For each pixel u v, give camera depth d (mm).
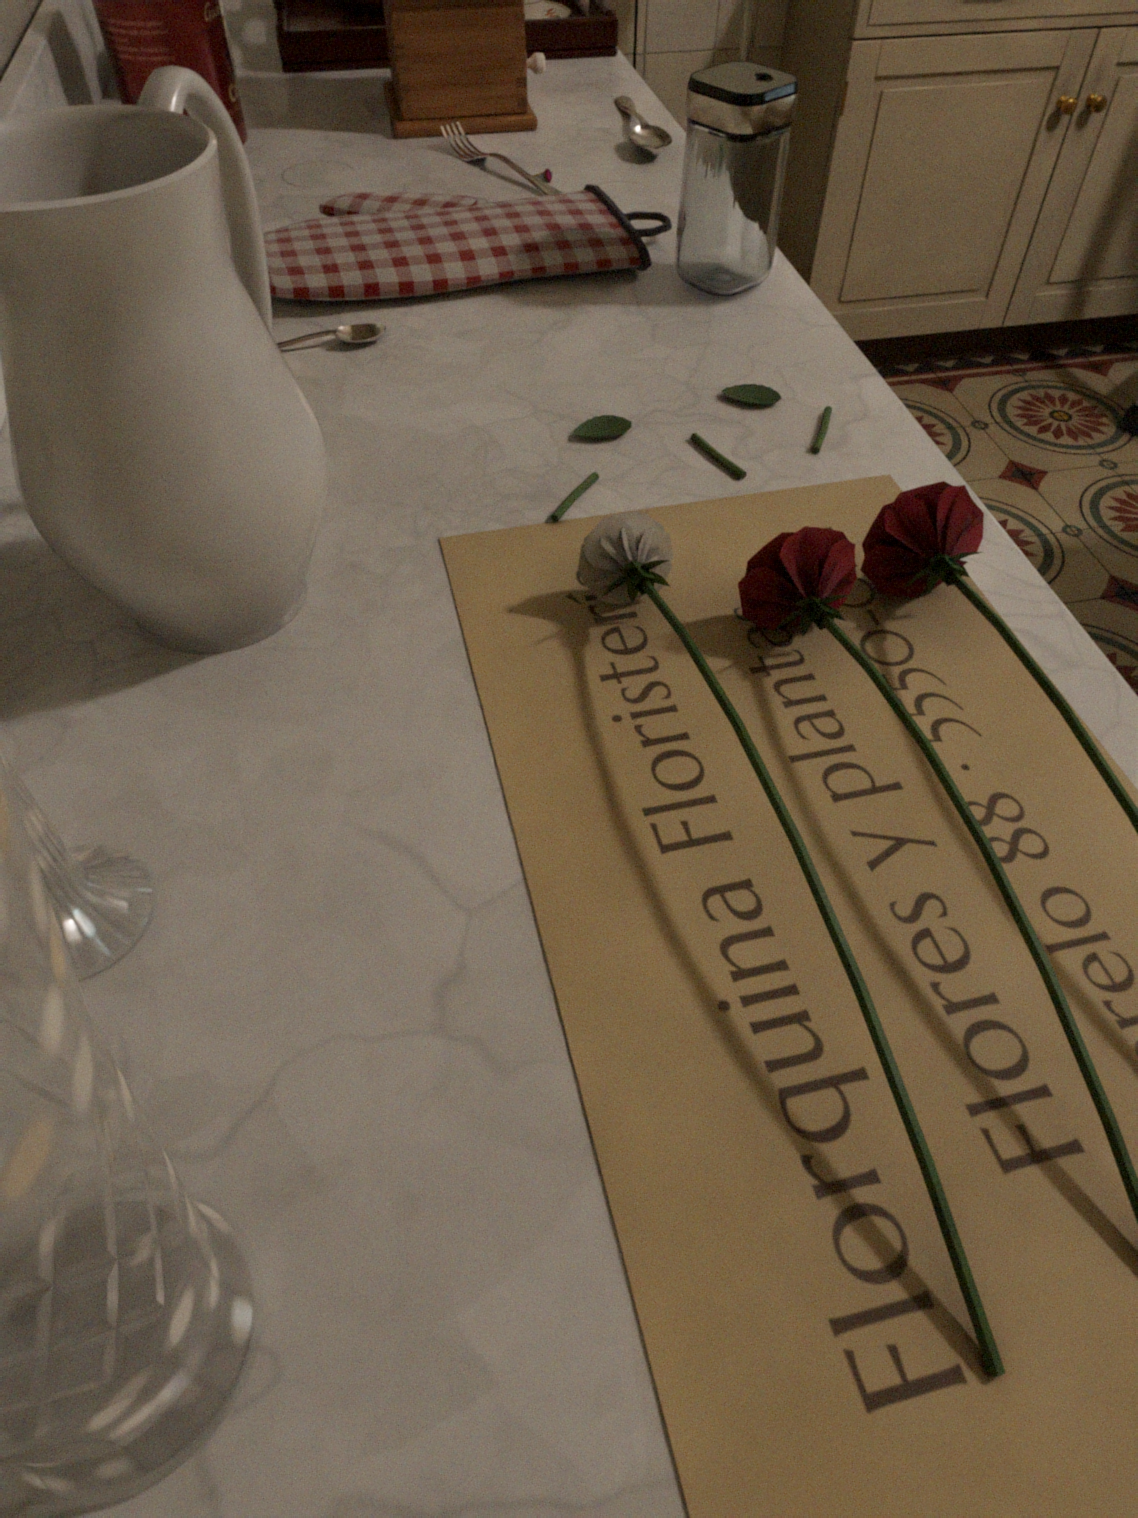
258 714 451
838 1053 347
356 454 589
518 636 485
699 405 628
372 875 395
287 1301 296
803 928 380
